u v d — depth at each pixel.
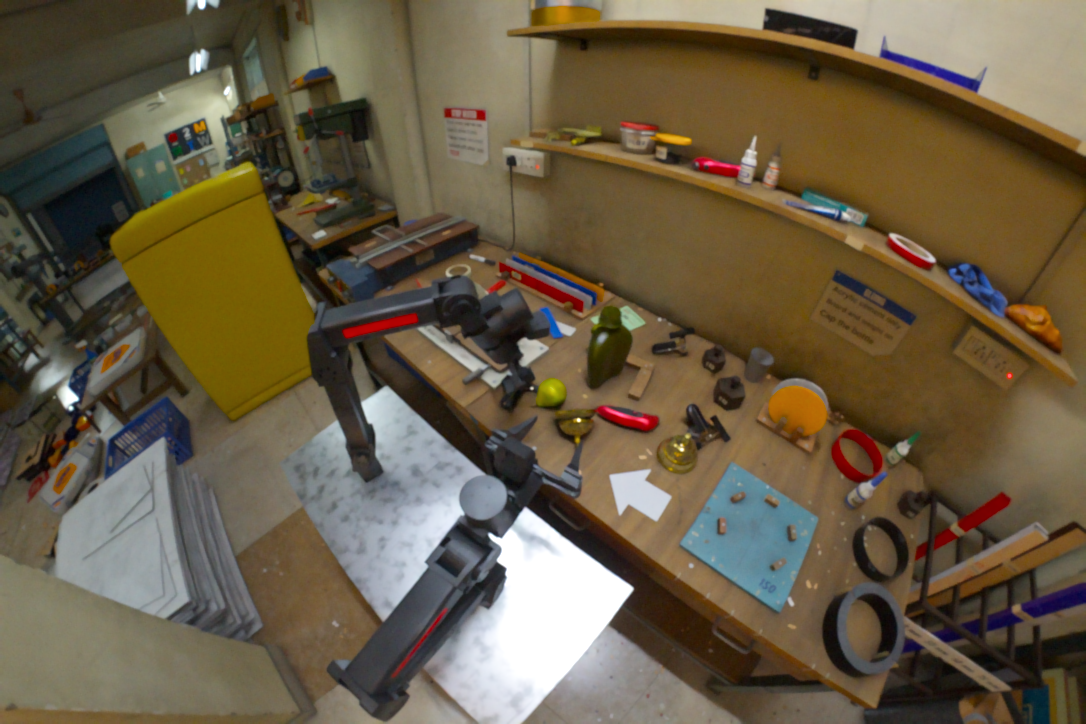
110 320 1.901
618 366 0.929
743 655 0.873
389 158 1.669
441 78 1.199
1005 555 0.353
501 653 0.549
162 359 1.730
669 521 0.681
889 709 0.643
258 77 3.141
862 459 0.749
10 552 0.834
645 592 1.059
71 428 1.580
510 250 1.500
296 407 1.906
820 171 0.605
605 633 1.145
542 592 0.634
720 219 0.855
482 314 0.574
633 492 0.729
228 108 5.262
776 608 0.523
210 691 0.522
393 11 1.017
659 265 1.080
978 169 0.341
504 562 0.677
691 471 0.761
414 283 1.323
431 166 1.594
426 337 1.081
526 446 0.469
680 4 0.560
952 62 0.273
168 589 0.743
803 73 0.500
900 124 0.419
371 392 1.996
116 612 0.415
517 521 0.741
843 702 0.806
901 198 0.500
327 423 1.830
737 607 0.545
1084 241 0.224
